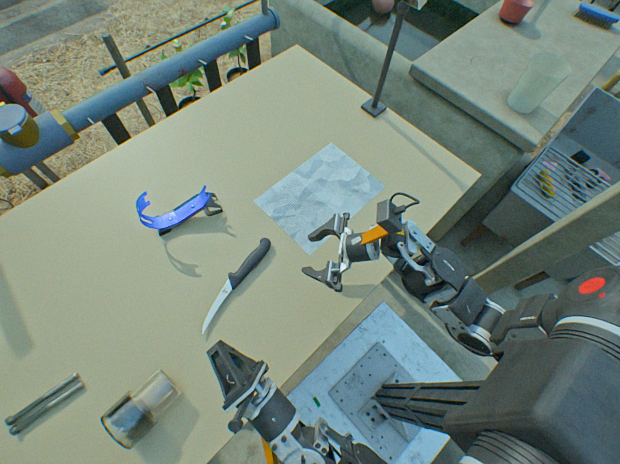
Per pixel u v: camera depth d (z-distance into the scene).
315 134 0.945
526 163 2.001
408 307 1.550
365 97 1.026
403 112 1.308
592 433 0.250
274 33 1.575
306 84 1.038
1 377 0.619
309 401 0.930
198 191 0.836
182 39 2.341
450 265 0.542
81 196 0.810
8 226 0.762
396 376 0.955
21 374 0.624
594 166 1.664
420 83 1.182
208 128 0.933
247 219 0.807
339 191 0.860
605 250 1.112
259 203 0.829
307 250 0.778
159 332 0.676
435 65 1.133
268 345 0.677
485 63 1.157
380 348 0.998
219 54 1.228
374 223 0.822
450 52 1.173
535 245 1.109
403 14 0.738
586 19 1.332
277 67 1.067
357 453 0.423
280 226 0.803
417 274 0.567
